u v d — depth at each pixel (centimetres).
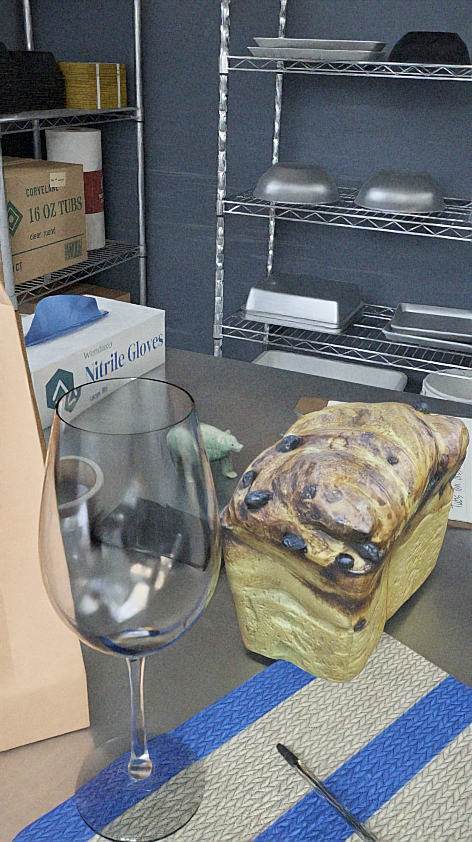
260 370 97.2
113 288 289.9
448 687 48.7
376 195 204.6
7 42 257.6
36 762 43.1
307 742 44.5
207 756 43.4
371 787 41.9
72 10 253.7
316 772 42.6
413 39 185.0
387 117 227.7
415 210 202.0
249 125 245.1
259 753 43.7
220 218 211.8
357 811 40.5
